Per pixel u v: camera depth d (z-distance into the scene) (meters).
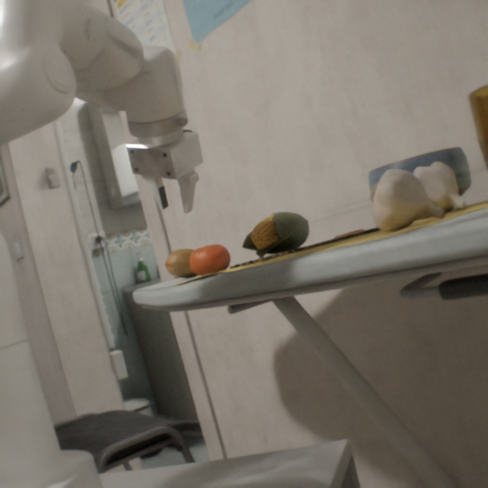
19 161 2.399
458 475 0.952
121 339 3.355
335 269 0.516
